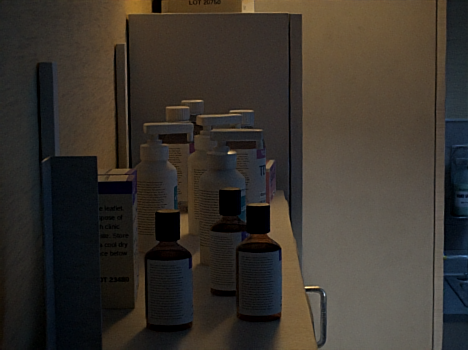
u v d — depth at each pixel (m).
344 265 2.363
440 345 2.385
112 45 1.617
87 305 0.878
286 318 1.043
